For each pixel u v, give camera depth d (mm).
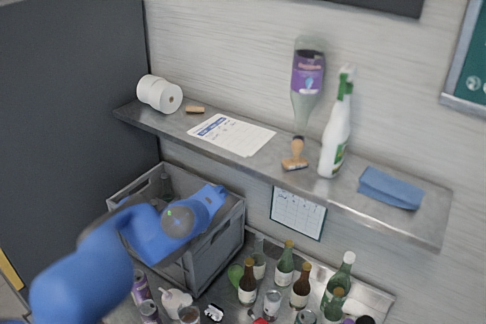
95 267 450
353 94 832
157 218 732
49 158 965
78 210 1132
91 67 982
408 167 835
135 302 1064
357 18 732
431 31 651
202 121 1025
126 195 1224
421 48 681
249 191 1235
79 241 546
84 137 1055
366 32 736
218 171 1281
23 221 947
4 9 694
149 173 1297
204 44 1026
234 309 1112
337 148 755
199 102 1134
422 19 650
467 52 620
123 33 1035
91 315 411
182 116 1050
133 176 1319
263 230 1298
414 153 808
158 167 1332
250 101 1033
